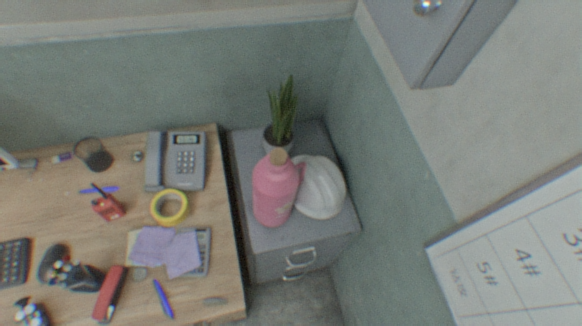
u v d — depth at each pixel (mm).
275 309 1577
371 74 899
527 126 466
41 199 1011
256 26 892
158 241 969
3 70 824
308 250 1215
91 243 960
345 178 1239
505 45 479
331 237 1117
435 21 483
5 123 978
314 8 887
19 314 807
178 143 1084
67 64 853
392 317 1028
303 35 959
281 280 1647
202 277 941
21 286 887
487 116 533
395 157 846
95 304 832
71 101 965
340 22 950
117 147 1126
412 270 856
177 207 1038
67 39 793
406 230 852
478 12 447
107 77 921
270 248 1069
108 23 783
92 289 885
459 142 606
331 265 1650
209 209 1045
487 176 554
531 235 472
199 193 1069
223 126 1256
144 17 791
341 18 939
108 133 1130
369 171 1017
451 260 664
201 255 956
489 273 566
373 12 654
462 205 627
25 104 934
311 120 1349
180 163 1066
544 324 475
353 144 1107
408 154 783
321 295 1628
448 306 692
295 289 1631
